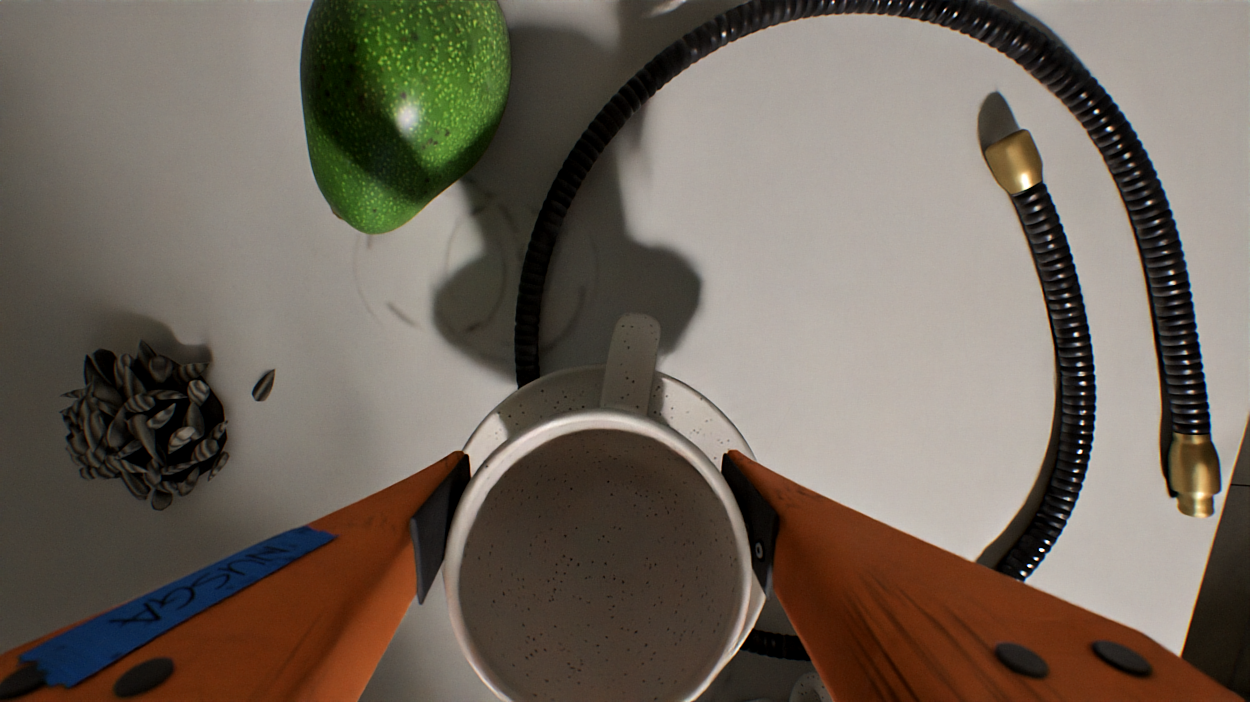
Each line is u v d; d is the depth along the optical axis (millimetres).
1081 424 181
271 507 203
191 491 203
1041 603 59
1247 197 176
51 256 188
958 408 190
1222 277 180
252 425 198
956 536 199
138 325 192
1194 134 173
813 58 171
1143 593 201
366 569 70
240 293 189
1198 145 173
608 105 166
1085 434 181
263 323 191
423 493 94
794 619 79
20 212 186
